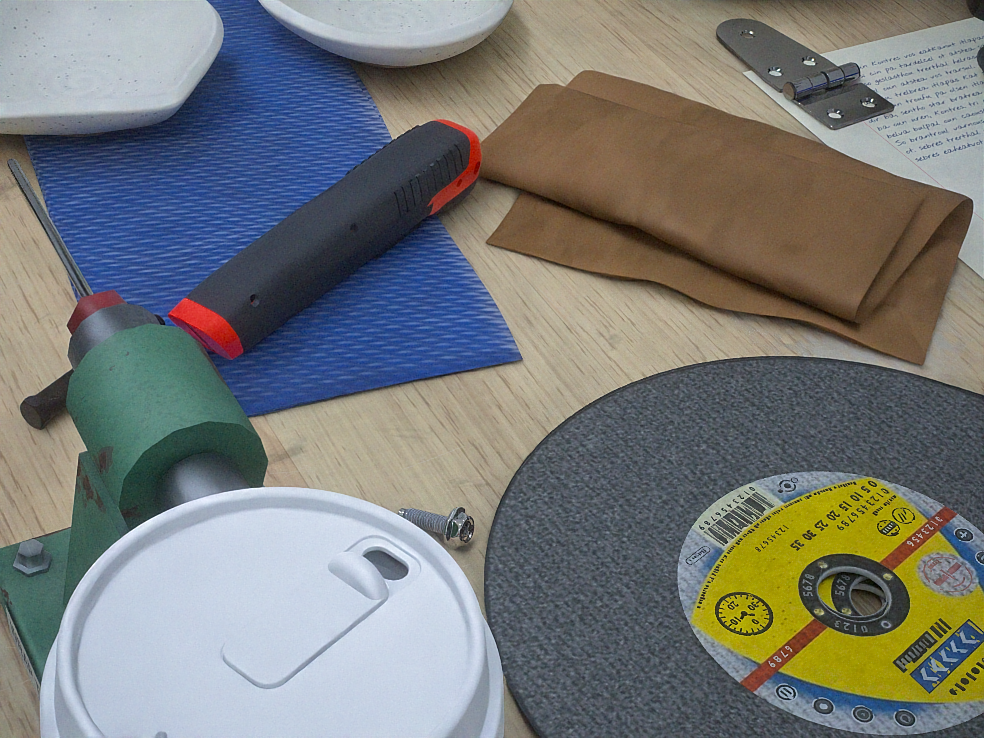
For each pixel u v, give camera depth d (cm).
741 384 62.8
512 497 57.7
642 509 57.7
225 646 34.4
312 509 37.4
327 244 64.2
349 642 34.8
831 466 59.8
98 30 77.9
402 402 63.0
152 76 75.5
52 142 74.0
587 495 58.0
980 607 55.2
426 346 65.2
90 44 77.5
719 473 59.2
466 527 57.4
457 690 34.0
